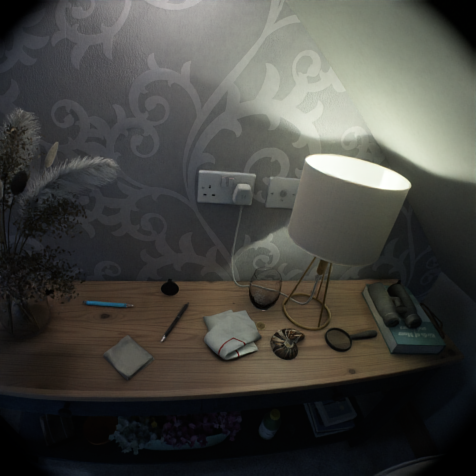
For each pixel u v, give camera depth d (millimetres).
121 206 673
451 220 593
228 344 600
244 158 651
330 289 848
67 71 497
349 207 472
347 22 380
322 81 577
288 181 690
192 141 613
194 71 536
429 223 752
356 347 660
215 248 783
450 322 936
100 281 759
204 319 675
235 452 859
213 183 665
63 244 707
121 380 522
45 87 505
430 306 1037
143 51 502
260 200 718
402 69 359
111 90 531
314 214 520
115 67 509
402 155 590
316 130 637
